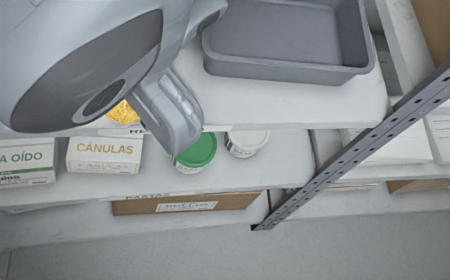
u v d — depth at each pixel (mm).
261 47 844
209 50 718
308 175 1157
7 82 267
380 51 1321
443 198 1674
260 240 1560
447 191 1692
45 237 1310
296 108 804
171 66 784
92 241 1439
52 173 955
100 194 1017
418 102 769
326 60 866
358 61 818
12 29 267
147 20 307
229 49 825
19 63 265
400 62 851
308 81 817
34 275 1366
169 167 1081
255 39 850
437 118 1286
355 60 828
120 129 717
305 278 1538
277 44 856
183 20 392
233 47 829
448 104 814
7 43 266
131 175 1052
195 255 1489
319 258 1580
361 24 827
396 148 1176
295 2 914
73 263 1401
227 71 773
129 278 1416
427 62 851
